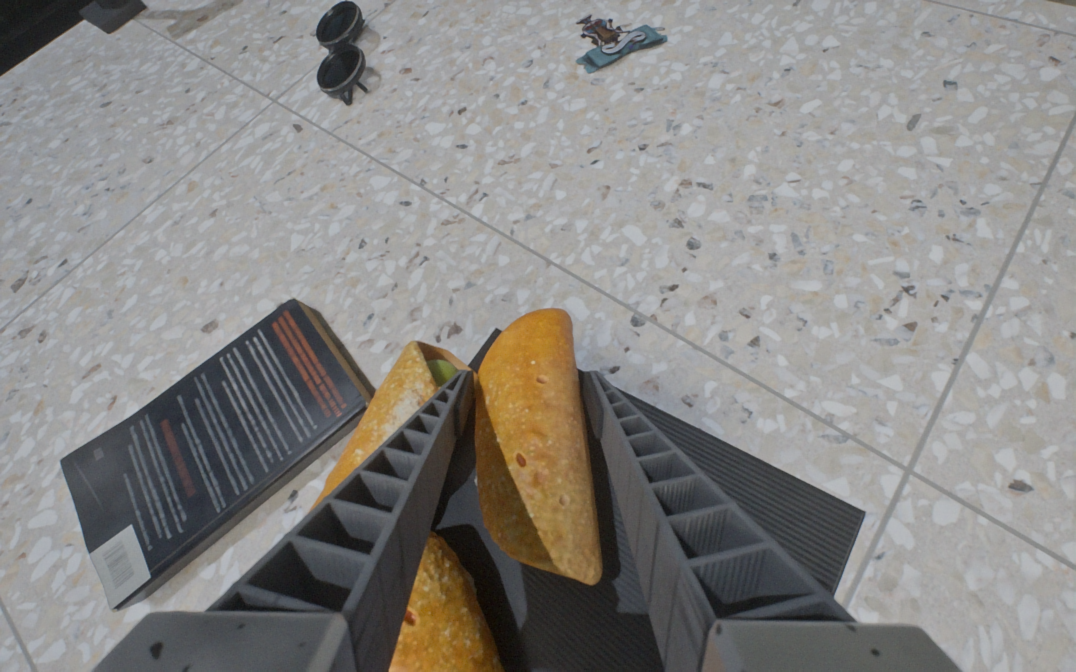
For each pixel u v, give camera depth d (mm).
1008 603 198
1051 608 196
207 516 242
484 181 341
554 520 116
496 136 358
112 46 494
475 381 169
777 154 314
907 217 281
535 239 313
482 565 149
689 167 320
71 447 294
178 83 448
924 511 217
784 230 289
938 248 270
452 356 191
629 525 90
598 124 349
